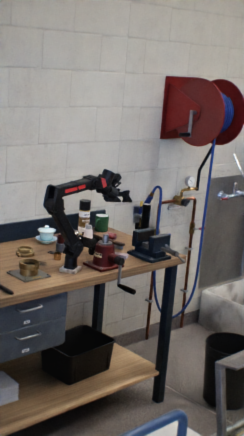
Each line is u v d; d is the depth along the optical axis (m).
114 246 3.634
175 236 4.610
